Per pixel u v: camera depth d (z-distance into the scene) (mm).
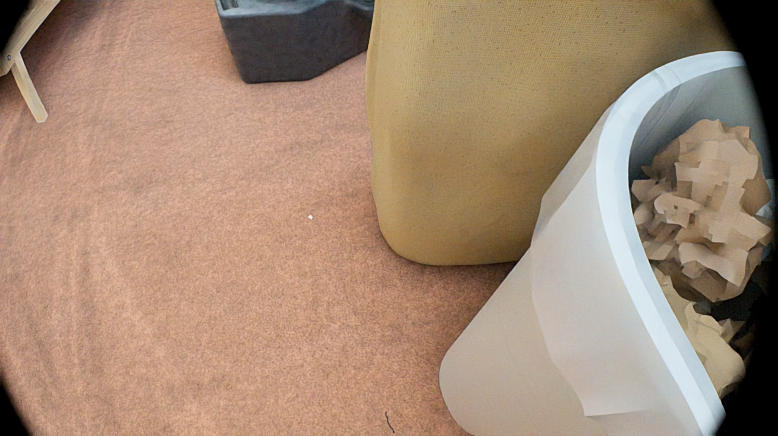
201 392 474
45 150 692
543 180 327
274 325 525
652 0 177
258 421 458
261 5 659
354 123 734
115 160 678
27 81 684
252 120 734
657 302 88
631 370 101
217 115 741
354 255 584
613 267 98
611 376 101
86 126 726
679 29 189
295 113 746
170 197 635
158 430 445
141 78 806
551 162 304
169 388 474
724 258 133
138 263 568
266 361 498
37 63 859
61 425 434
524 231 411
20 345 486
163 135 711
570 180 328
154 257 574
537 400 177
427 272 572
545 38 215
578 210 114
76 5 1018
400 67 239
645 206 160
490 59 235
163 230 600
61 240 585
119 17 955
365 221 617
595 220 104
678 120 187
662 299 136
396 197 385
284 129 722
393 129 287
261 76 772
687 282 148
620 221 102
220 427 452
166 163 674
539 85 241
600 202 104
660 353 84
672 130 196
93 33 917
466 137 289
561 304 138
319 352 507
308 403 472
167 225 606
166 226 604
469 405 335
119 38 897
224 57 842
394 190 377
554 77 233
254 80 780
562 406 152
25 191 637
